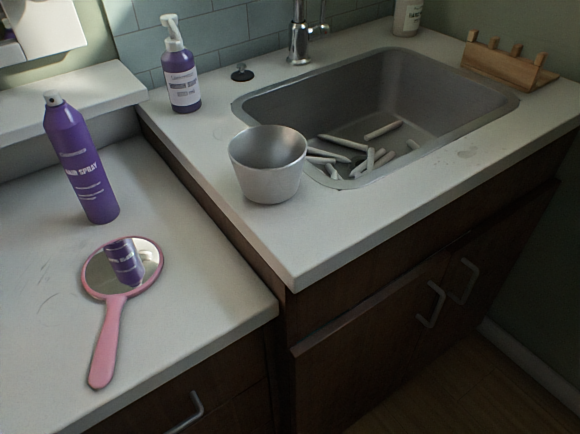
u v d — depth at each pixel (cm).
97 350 49.3
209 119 73.1
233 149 55.8
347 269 58.2
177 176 75.7
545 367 117.1
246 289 56.1
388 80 95.0
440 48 90.7
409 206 54.9
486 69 79.4
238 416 74.2
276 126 57.6
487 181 68.7
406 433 113.5
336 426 98.6
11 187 74.6
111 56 75.4
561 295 104.6
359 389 91.1
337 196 57.0
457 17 97.3
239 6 82.6
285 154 59.3
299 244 50.9
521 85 75.0
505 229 84.0
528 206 83.9
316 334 63.8
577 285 99.7
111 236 64.5
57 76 71.5
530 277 110.3
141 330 52.2
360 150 88.8
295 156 57.9
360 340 72.8
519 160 66.0
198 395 61.3
